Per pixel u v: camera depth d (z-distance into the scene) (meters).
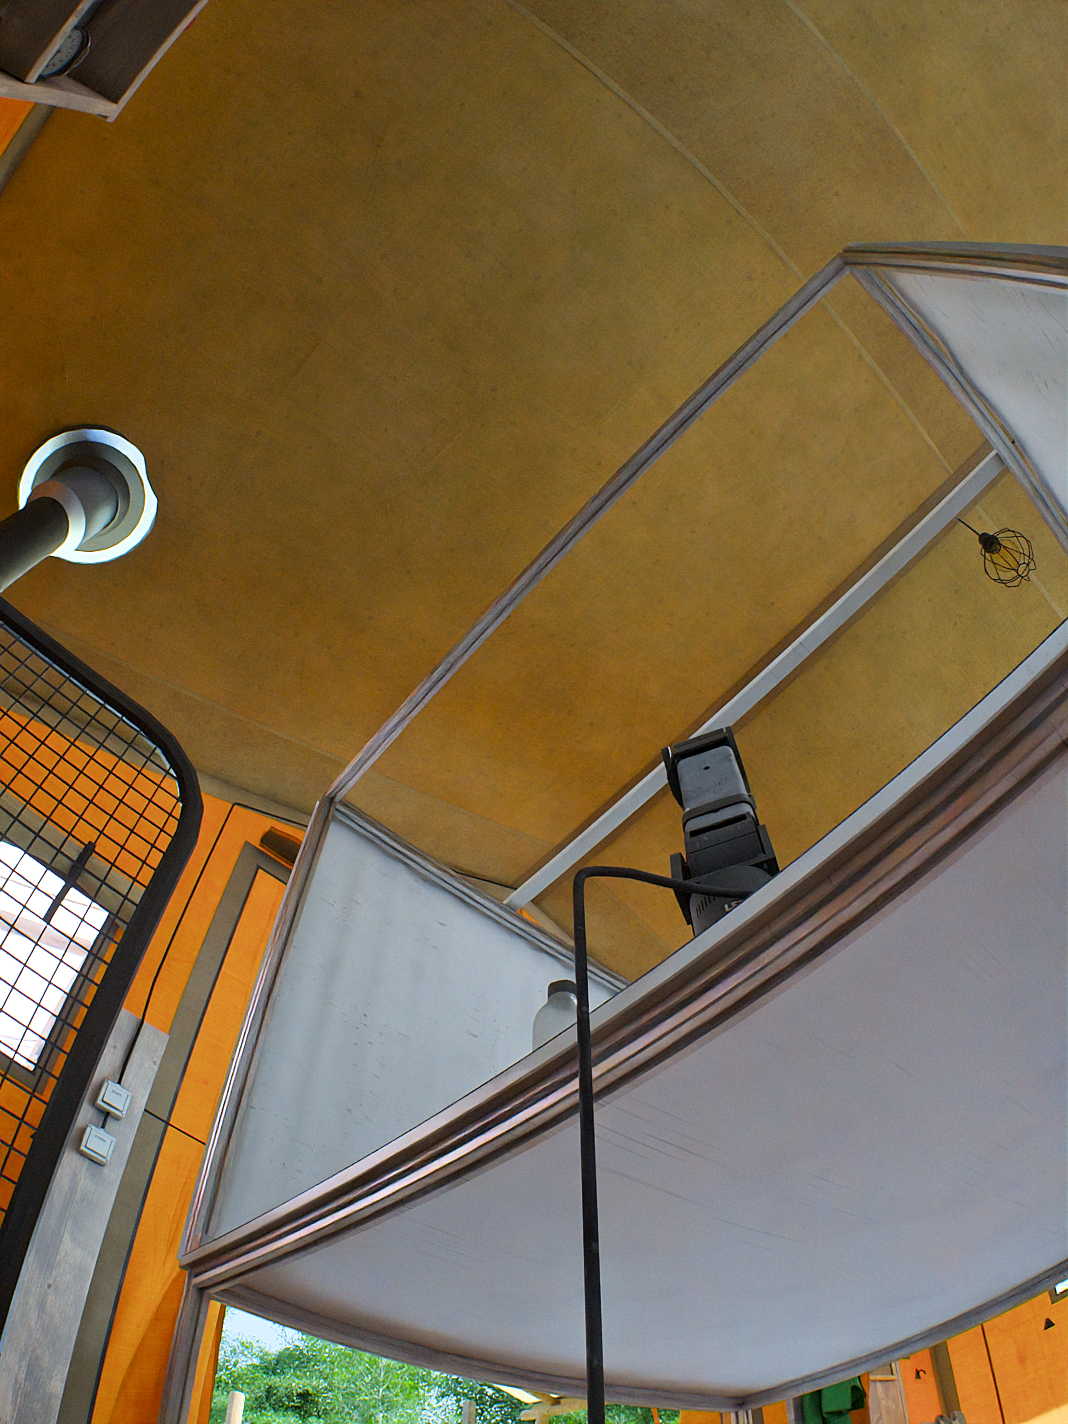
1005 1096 0.615
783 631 2.671
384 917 1.653
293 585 2.083
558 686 2.567
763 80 1.454
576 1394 1.020
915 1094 0.598
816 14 1.333
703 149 1.570
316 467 1.877
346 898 1.611
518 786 2.843
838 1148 0.637
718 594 2.482
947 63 1.425
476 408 1.882
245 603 2.092
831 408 2.136
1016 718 0.411
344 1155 1.176
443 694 2.477
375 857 1.760
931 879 0.433
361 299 1.627
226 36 1.138
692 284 1.805
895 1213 0.727
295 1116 1.168
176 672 2.193
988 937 0.503
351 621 2.209
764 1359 1.026
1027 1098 0.622
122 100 0.962
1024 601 2.487
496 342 1.778
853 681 2.716
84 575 1.904
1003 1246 0.837
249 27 1.138
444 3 1.211
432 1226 0.703
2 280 1.338
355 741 2.529
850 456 2.260
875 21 1.342
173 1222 1.387
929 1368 2.635
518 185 1.545
